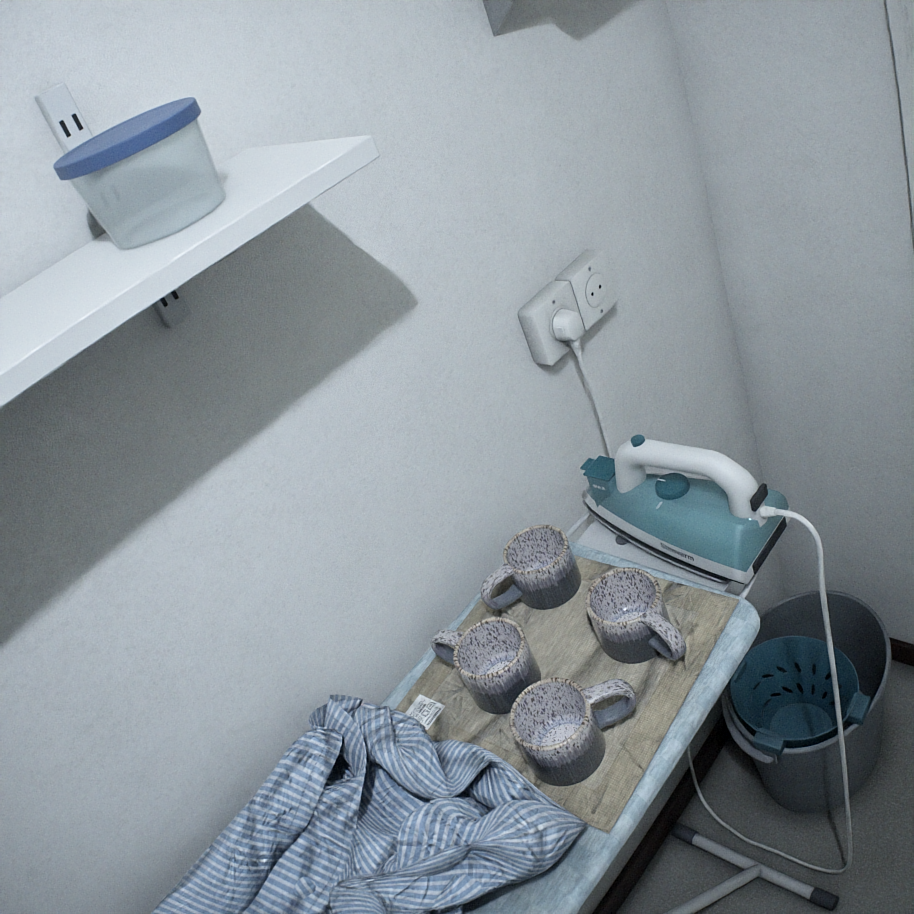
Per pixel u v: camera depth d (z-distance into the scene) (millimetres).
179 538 808
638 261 1282
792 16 1125
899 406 1407
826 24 1101
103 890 797
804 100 1191
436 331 1005
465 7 957
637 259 1280
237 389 827
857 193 1227
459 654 935
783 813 1605
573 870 761
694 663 896
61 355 520
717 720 1753
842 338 1398
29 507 702
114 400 742
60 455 715
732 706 1532
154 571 795
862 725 1448
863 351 1388
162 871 846
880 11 1043
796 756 1438
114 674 780
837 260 1316
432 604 1076
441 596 1086
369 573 990
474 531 1112
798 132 1227
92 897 788
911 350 1328
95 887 790
